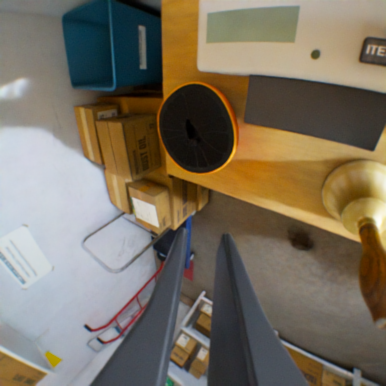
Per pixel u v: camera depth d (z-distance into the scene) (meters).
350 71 0.091
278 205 0.252
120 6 0.585
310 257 1.183
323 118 0.135
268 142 0.223
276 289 1.496
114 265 1.694
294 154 0.211
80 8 0.623
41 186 0.956
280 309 1.579
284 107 0.149
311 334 1.494
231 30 0.117
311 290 1.291
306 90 0.134
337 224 0.214
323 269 1.160
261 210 1.254
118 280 1.807
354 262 1.011
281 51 0.107
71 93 0.938
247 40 0.115
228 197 1.365
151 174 1.089
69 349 1.440
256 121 0.168
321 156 0.194
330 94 0.125
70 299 1.336
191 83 0.191
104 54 0.952
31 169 0.884
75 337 1.475
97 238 1.430
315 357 1.495
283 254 1.303
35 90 0.781
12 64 0.660
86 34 0.827
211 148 0.215
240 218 1.386
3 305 0.888
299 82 0.134
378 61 0.077
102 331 1.719
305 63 0.103
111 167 0.866
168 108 0.223
